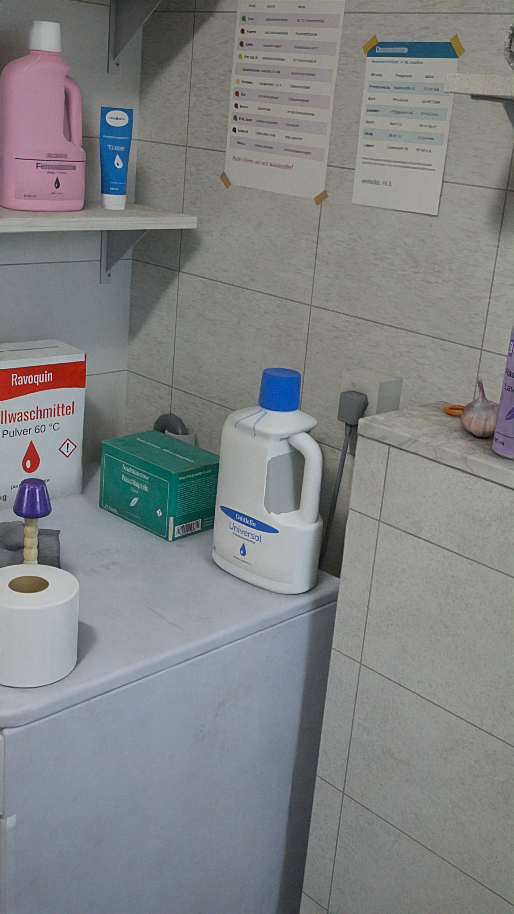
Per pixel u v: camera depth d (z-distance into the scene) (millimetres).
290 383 1343
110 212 1558
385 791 1345
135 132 1730
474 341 1332
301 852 1562
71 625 1135
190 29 1604
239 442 1375
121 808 1239
